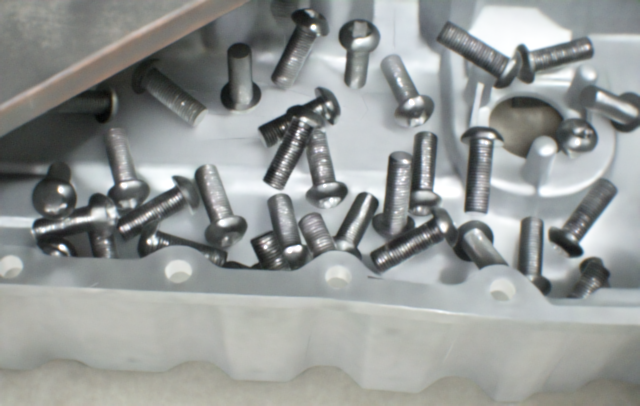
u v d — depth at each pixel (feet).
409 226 1.766
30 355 1.622
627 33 1.903
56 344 1.621
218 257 1.723
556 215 1.802
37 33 1.249
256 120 1.885
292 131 1.786
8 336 1.540
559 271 1.766
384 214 1.760
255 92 1.889
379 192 1.835
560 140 1.766
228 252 1.779
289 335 1.491
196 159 1.844
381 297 1.320
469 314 1.310
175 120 1.884
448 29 1.743
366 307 1.323
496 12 1.899
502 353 1.508
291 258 1.702
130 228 1.749
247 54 1.785
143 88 1.899
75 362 1.695
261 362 1.589
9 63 1.226
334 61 1.951
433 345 1.475
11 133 1.868
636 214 1.806
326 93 1.831
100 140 1.862
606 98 1.730
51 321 1.539
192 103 1.854
